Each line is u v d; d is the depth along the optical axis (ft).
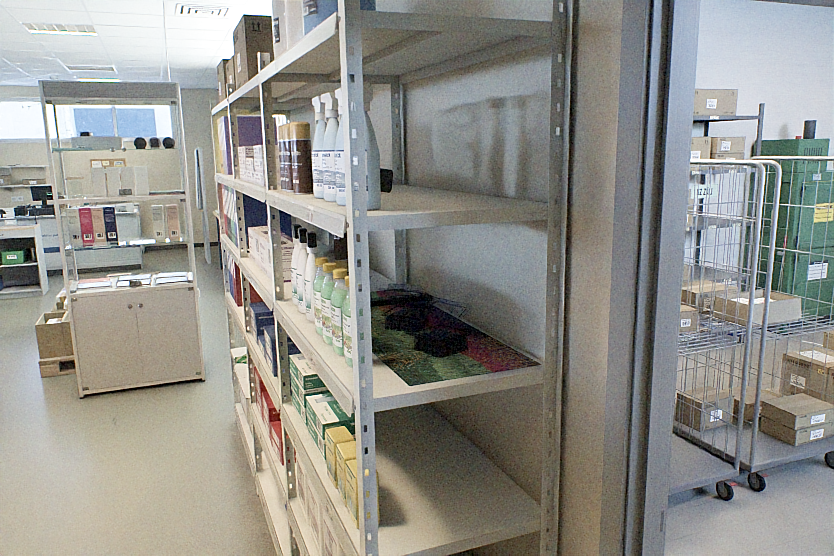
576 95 4.439
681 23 3.736
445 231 6.707
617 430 4.293
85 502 11.032
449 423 6.906
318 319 5.844
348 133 3.919
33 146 36.237
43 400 15.659
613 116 4.103
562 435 4.995
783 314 11.296
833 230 19.711
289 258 8.235
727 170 17.638
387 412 7.226
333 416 6.151
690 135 3.983
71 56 25.172
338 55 5.697
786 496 10.785
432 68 6.484
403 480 5.741
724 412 12.250
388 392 4.476
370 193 4.414
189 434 13.610
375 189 4.420
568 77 4.419
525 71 5.009
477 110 5.804
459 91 6.106
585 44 4.298
